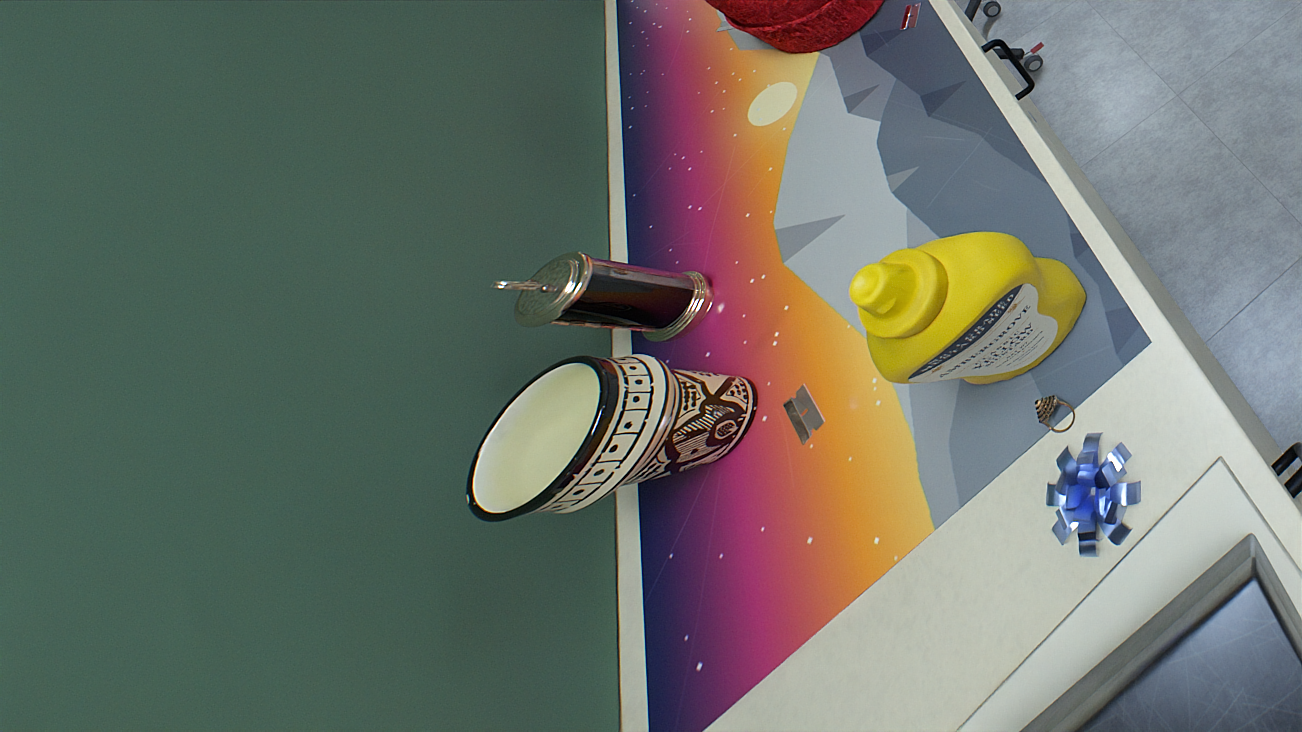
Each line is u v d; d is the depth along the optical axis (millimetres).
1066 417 340
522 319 337
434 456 298
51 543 197
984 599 297
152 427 230
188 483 228
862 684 287
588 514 341
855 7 559
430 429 303
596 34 650
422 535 276
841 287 415
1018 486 324
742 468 355
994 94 500
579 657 297
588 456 271
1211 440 319
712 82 576
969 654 286
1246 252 1239
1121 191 1383
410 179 375
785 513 336
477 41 496
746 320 414
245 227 291
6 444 201
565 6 634
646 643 311
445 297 349
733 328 412
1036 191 431
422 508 282
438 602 266
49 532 198
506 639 278
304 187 323
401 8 452
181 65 311
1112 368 348
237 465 242
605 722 290
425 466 292
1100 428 333
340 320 300
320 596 239
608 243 480
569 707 282
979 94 499
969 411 349
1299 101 1436
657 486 358
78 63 277
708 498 348
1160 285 986
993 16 1821
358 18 416
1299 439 1025
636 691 302
